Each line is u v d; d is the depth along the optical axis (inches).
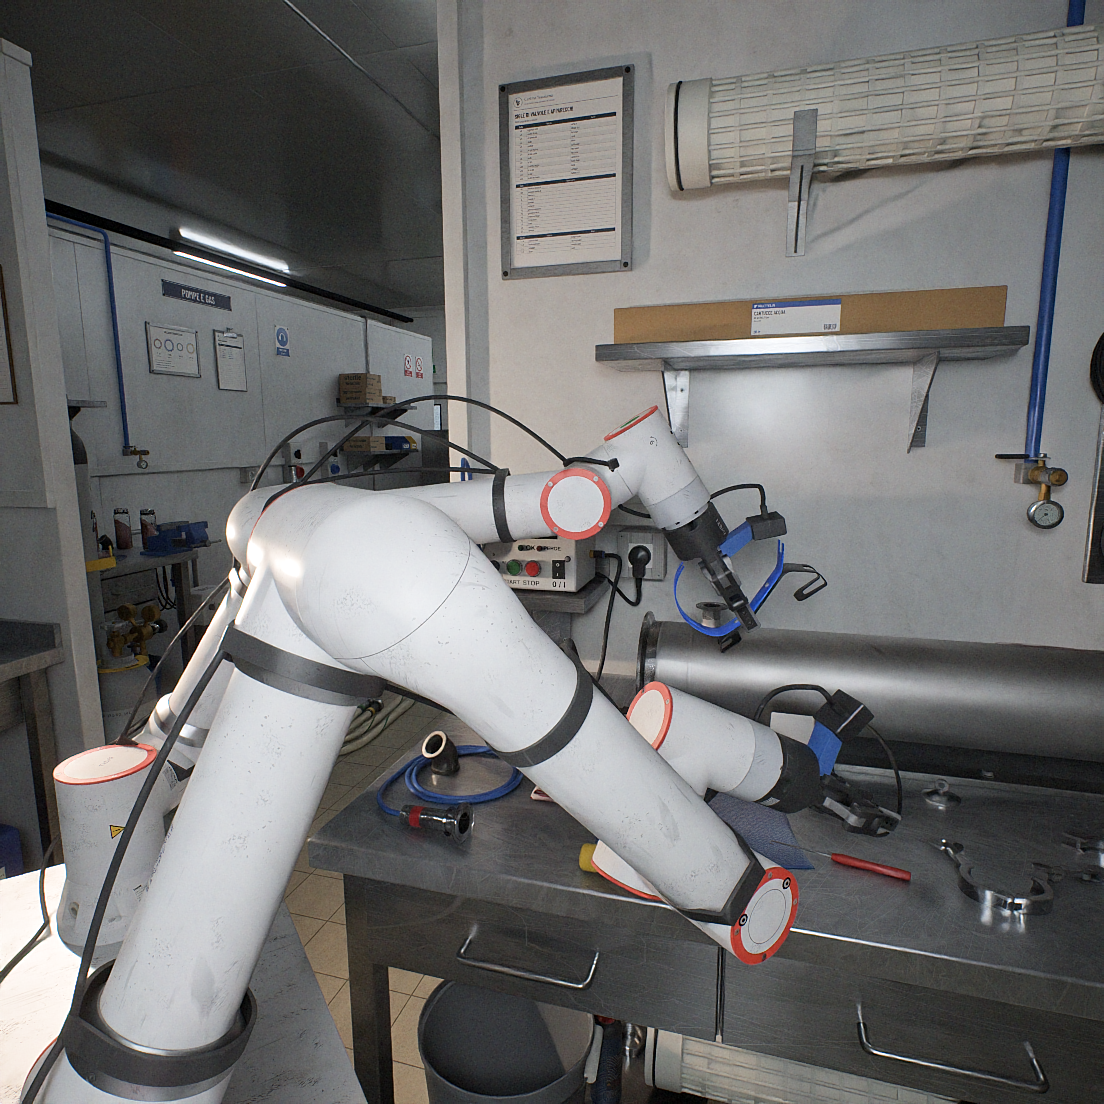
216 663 18.79
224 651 18.88
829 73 37.96
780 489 48.67
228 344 155.78
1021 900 30.24
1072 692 37.33
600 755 18.19
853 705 28.96
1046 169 41.62
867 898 31.39
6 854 68.27
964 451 45.10
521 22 48.86
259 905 19.21
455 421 53.88
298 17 110.93
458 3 49.26
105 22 111.90
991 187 42.54
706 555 35.73
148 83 131.19
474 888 33.78
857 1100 44.83
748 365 46.40
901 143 38.12
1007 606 45.75
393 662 15.90
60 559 68.91
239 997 19.64
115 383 129.70
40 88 132.78
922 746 46.60
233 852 18.62
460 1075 48.07
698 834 20.79
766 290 46.99
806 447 47.78
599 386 51.17
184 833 18.82
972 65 35.80
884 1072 29.94
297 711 19.02
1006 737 38.52
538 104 49.05
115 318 127.87
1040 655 39.01
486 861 34.32
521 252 50.97
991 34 41.39
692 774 26.30
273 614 18.75
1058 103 35.31
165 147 160.06
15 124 62.92
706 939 30.72
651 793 19.44
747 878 21.81
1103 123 35.83
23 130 63.60
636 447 34.62
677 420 49.80
